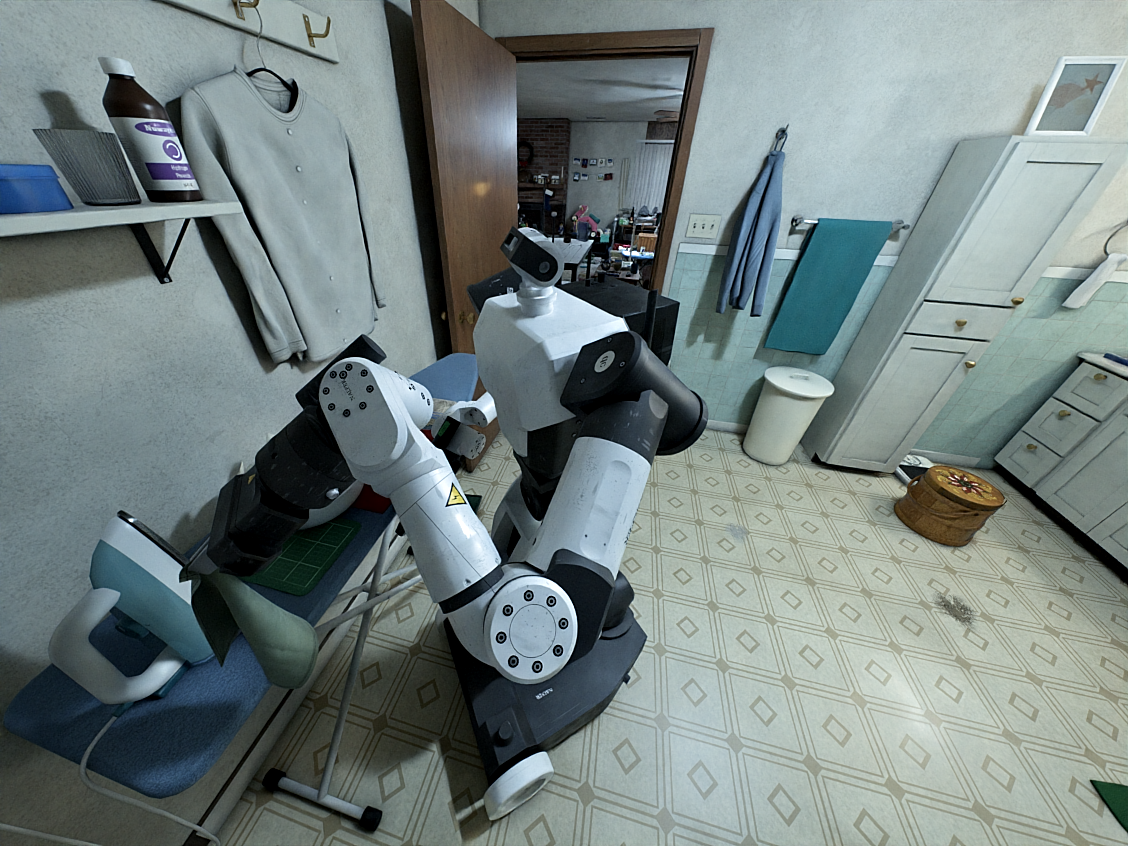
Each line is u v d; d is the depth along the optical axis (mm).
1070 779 1096
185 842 897
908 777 1097
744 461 2325
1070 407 1894
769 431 2190
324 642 1301
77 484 622
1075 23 1342
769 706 1243
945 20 1413
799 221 1802
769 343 2135
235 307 838
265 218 820
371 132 1169
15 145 508
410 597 1537
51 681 550
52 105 535
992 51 1425
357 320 1161
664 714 1219
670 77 3850
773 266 1991
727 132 1745
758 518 1936
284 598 667
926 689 1291
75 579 636
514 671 279
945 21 1414
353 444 317
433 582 319
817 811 1034
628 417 383
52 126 538
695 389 2483
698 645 1402
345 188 1025
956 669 1346
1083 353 1850
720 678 1311
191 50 686
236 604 404
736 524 1899
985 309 1625
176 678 551
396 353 1483
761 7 1508
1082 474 1811
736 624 1472
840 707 1243
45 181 448
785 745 1156
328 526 802
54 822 651
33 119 520
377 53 1143
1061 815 1031
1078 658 1383
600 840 982
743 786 1076
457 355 1568
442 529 326
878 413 1991
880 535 1857
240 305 848
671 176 1889
